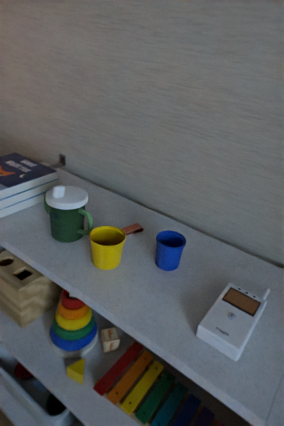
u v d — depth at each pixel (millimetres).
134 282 526
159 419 646
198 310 488
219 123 601
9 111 975
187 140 653
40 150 956
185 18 571
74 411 675
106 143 789
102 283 516
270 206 600
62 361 760
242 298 487
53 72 809
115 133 760
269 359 429
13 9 811
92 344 790
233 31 533
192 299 507
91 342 794
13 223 636
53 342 764
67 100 815
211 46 561
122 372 751
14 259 849
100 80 730
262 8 499
